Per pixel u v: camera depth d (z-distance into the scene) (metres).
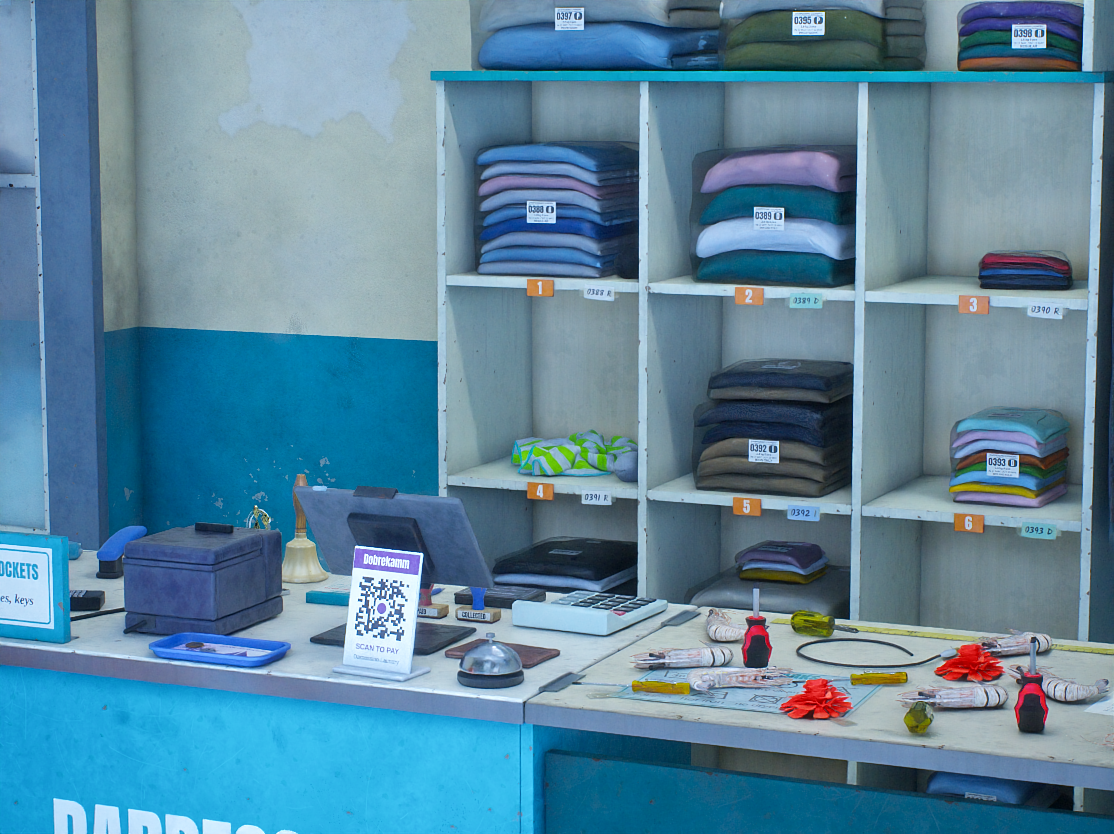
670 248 4.800
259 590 3.566
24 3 5.666
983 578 4.926
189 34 5.504
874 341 4.609
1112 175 4.418
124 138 5.558
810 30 4.536
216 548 3.464
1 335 5.805
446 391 4.905
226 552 3.480
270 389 5.534
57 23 5.424
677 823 3.156
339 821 3.330
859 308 4.546
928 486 4.802
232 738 3.381
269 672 3.305
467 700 3.187
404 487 5.430
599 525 5.244
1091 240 4.362
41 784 3.519
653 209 4.712
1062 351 4.807
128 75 5.559
